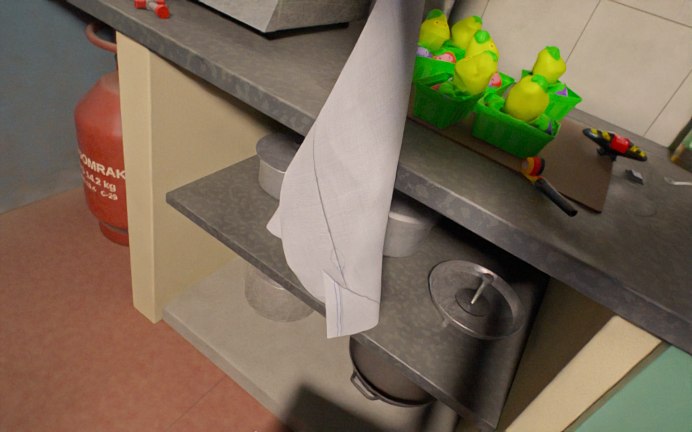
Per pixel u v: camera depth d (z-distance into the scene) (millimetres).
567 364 551
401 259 979
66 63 1281
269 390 1054
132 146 888
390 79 401
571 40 868
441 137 614
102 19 721
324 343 1202
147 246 1023
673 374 460
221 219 932
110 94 1115
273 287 1133
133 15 687
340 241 497
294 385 1081
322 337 1216
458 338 835
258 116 1099
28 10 1133
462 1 946
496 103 610
